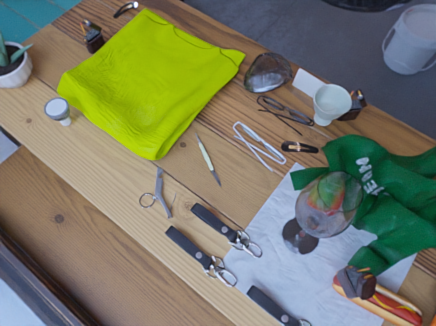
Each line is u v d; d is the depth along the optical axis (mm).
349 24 1937
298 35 1897
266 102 744
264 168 680
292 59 1816
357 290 494
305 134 715
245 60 810
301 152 696
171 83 751
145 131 675
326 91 698
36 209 965
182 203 646
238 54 776
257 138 677
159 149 679
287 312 559
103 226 942
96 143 706
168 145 683
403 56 1678
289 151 691
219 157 691
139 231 622
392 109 1667
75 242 922
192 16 879
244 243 601
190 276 586
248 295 547
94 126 725
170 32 833
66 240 925
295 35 1897
